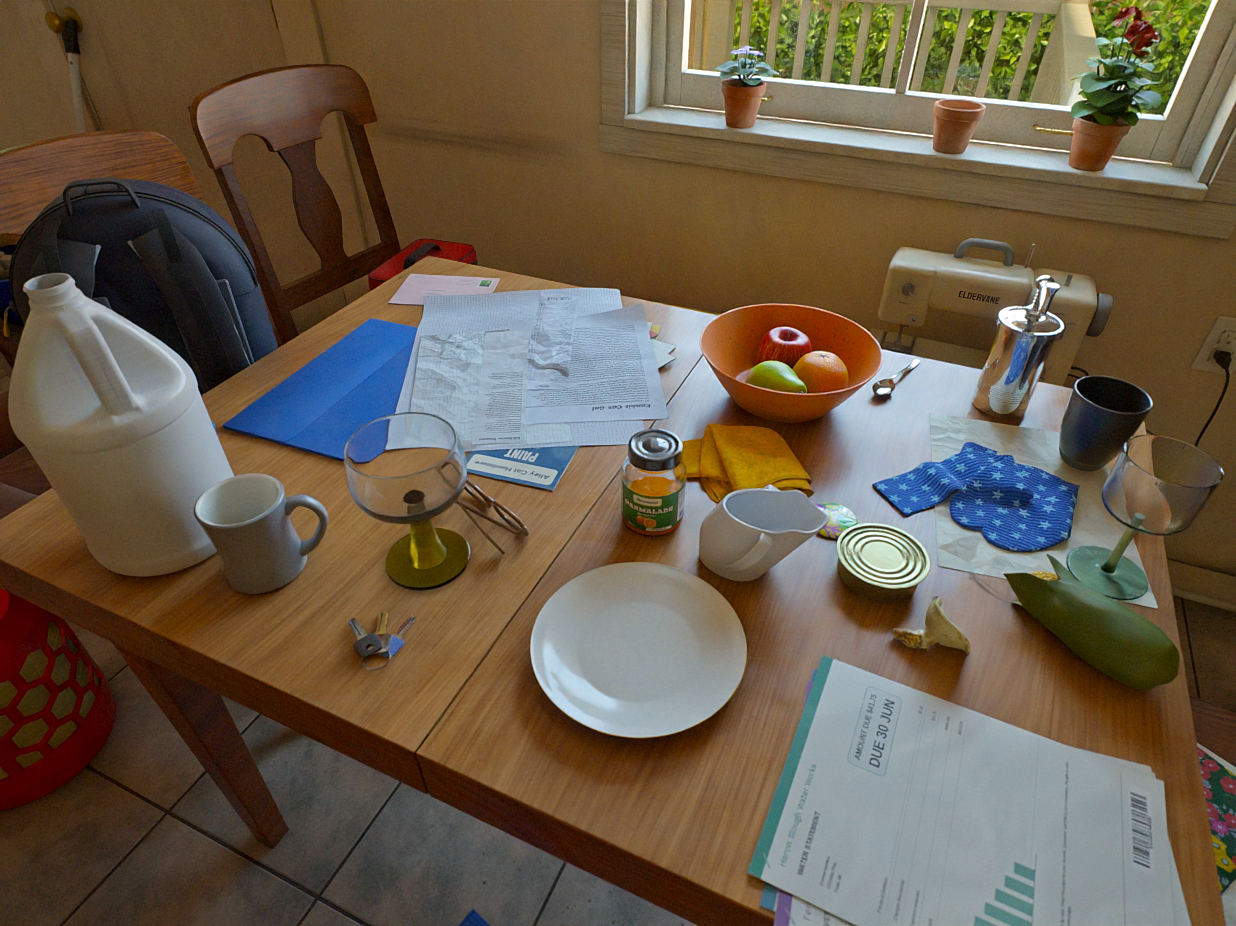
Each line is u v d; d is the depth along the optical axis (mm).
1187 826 578
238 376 1080
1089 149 1320
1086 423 869
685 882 550
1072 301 1307
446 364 1096
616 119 1646
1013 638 719
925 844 563
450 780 625
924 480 895
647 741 633
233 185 1544
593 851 587
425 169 1948
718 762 618
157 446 697
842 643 713
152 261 1004
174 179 1313
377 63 1827
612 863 585
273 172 2194
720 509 750
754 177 1608
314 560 795
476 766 614
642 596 747
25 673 1254
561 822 581
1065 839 567
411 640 714
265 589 753
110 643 1629
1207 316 1407
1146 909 529
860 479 905
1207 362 1447
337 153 2017
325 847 1293
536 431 973
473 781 607
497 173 1865
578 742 631
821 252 1642
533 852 1288
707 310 1842
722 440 908
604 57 1580
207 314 1044
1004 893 537
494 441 954
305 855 1282
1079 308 1306
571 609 728
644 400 1028
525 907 1220
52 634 1318
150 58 2138
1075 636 683
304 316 2489
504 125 1782
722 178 1638
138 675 988
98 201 1002
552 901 1227
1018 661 698
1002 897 535
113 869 1265
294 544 765
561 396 1036
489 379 1069
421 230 2070
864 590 750
